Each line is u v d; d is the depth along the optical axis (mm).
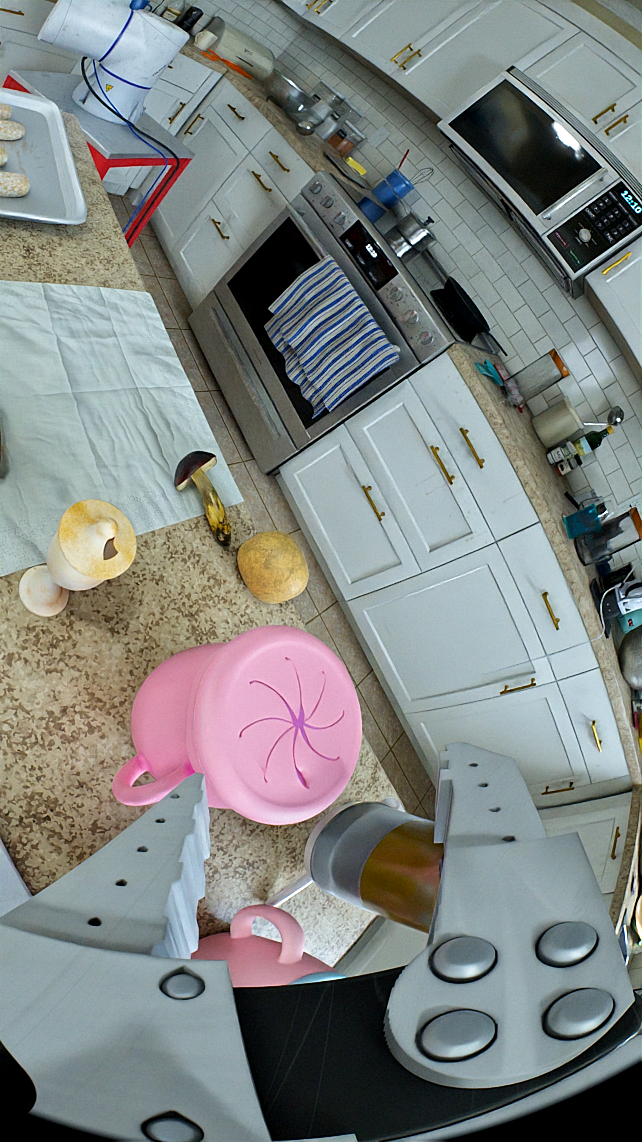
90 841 144
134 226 1190
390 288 1229
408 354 1233
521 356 1583
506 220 1510
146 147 871
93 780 165
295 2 1438
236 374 1673
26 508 218
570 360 1456
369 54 1394
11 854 115
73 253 336
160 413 320
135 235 1215
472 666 1251
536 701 1109
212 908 151
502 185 1163
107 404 291
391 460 1363
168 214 1881
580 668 1009
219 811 195
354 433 1426
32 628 189
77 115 748
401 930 774
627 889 466
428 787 1446
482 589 1214
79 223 334
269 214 1519
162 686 170
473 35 1107
